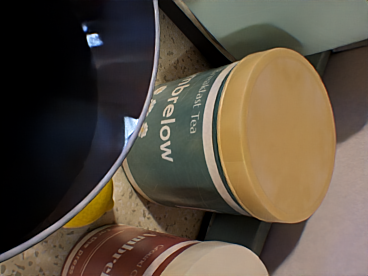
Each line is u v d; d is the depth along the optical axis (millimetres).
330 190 296
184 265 168
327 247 265
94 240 239
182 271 165
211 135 201
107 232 244
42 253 236
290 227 300
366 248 244
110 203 224
